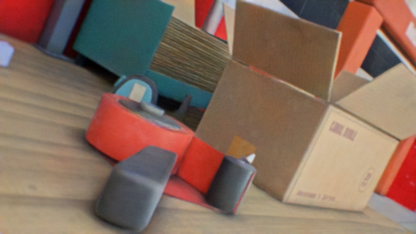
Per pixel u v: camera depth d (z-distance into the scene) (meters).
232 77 0.764
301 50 0.659
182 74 1.011
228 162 0.480
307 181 0.695
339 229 0.675
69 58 1.094
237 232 0.453
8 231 0.269
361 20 1.209
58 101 0.631
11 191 0.318
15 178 0.340
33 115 0.514
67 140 0.484
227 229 0.448
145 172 0.343
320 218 0.687
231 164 0.478
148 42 0.913
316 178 0.711
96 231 0.319
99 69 1.154
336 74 1.222
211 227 0.433
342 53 1.223
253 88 0.735
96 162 0.459
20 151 0.395
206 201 0.495
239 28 0.736
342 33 1.232
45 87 0.677
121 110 0.478
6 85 0.585
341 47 1.227
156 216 0.396
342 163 0.755
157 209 0.413
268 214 0.572
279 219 0.573
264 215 0.559
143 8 0.937
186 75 1.022
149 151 0.409
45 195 0.336
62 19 1.009
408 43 1.473
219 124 0.762
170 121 0.535
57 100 0.634
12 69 0.691
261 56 0.720
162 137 0.486
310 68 0.657
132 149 0.479
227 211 0.483
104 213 0.330
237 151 0.730
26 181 0.344
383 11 1.249
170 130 0.493
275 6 1.613
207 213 0.467
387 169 1.918
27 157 0.389
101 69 1.173
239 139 0.732
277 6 1.621
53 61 0.941
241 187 0.482
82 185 0.386
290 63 0.681
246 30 0.726
